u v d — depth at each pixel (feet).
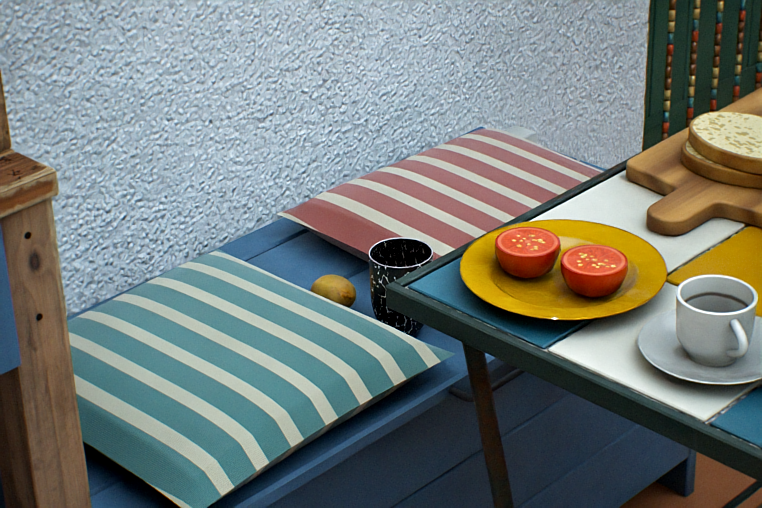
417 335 6.321
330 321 6.001
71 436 4.746
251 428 5.461
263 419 5.502
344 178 7.734
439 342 6.273
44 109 6.370
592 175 7.015
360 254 6.761
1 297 4.355
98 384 5.680
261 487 5.499
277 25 7.114
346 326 5.976
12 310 4.395
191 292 6.193
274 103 7.251
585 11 8.680
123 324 6.000
